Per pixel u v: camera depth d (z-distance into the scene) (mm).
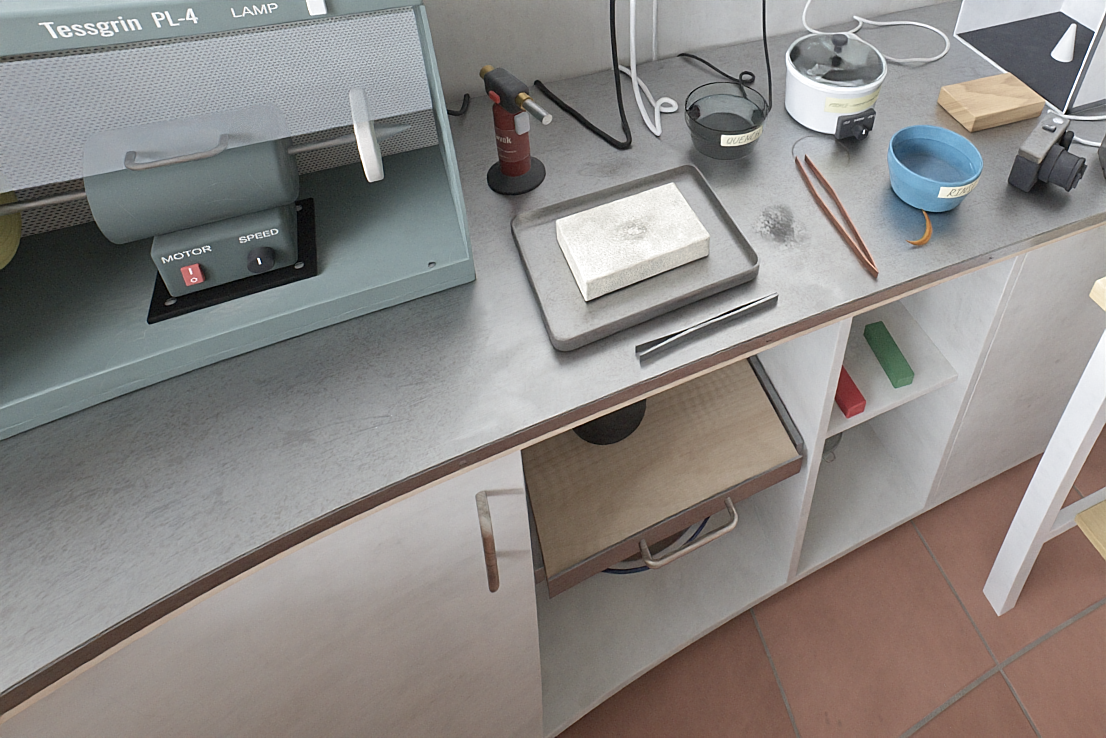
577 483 1036
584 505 1014
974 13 1336
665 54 1251
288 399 724
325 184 933
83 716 657
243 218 786
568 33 1148
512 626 904
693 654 1272
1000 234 949
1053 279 1119
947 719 1247
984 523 1461
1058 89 1219
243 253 787
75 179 846
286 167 761
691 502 1024
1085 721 1275
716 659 1269
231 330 740
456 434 701
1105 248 1137
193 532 643
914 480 1393
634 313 789
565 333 787
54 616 617
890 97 1177
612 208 890
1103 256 1149
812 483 1128
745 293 846
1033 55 1300
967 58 1287
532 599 895
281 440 694
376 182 940
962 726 1245
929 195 941
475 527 774
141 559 633
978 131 1120
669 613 1233
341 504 653
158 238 763
